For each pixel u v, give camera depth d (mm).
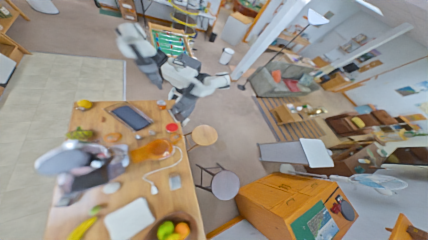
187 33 2566
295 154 1454
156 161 740
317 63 5019
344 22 4475
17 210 969
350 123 3076
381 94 4477
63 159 362
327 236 907
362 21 4094
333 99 4672
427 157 1438
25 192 1027
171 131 772
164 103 843
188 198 700
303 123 3064
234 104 2529
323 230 921
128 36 505
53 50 1759
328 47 4990
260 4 6096
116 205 584
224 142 1968
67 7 2291
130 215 568
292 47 5239
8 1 1621
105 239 521
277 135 2493
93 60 1903
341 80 4329
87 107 740
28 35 1744
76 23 2168
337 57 4787
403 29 2331
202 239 630
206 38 3607
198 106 2165
